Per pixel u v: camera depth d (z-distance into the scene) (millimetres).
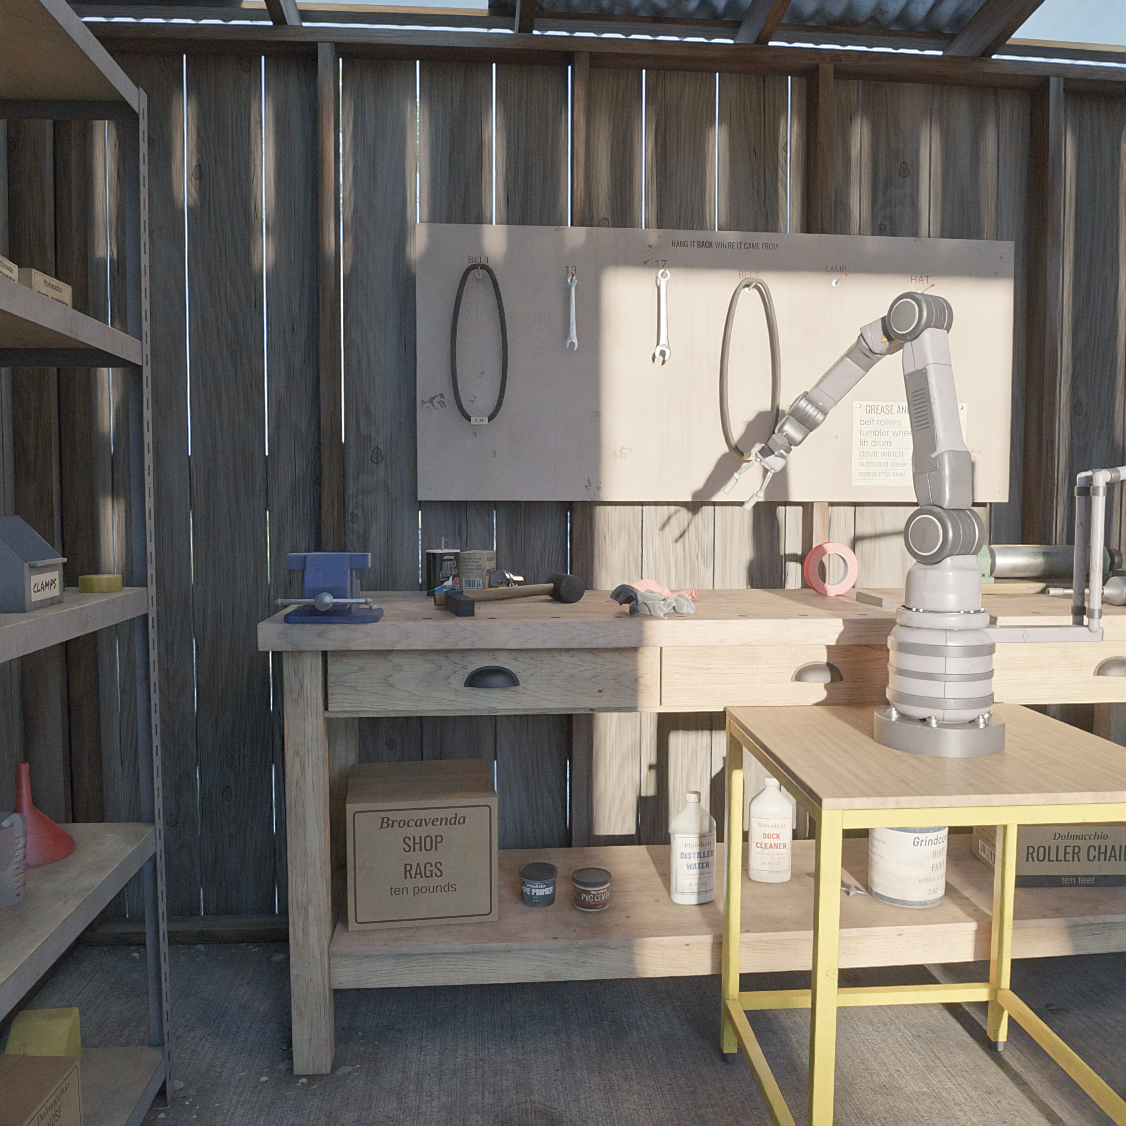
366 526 2431
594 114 2411
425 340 2310
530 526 2467
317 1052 1831
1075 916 1967
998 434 2448
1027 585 2295
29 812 1539
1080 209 2536
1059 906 2017
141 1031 1977
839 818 1285
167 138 2327
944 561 1516
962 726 1496
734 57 2344
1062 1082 1797
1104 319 2562
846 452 2417
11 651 1169
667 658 1849
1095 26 2550
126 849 1583
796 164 2463
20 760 2248
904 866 2013
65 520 2282
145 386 1648
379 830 1906
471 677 1810
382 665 1803
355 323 2396
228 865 2458
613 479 2371
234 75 2331
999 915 1887
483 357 2324
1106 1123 1672
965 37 2481
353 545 2432
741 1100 1757
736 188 2454
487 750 2496
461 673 1817
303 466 2408
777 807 2145
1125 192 2543
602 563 2489
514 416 2340
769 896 2084
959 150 2497
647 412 2367
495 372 2329
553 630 1770
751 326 2375
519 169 2405
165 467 2379
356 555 1708
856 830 2597
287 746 1787
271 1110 1722
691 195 2446
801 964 1927
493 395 2332
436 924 1938
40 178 2187
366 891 1909
